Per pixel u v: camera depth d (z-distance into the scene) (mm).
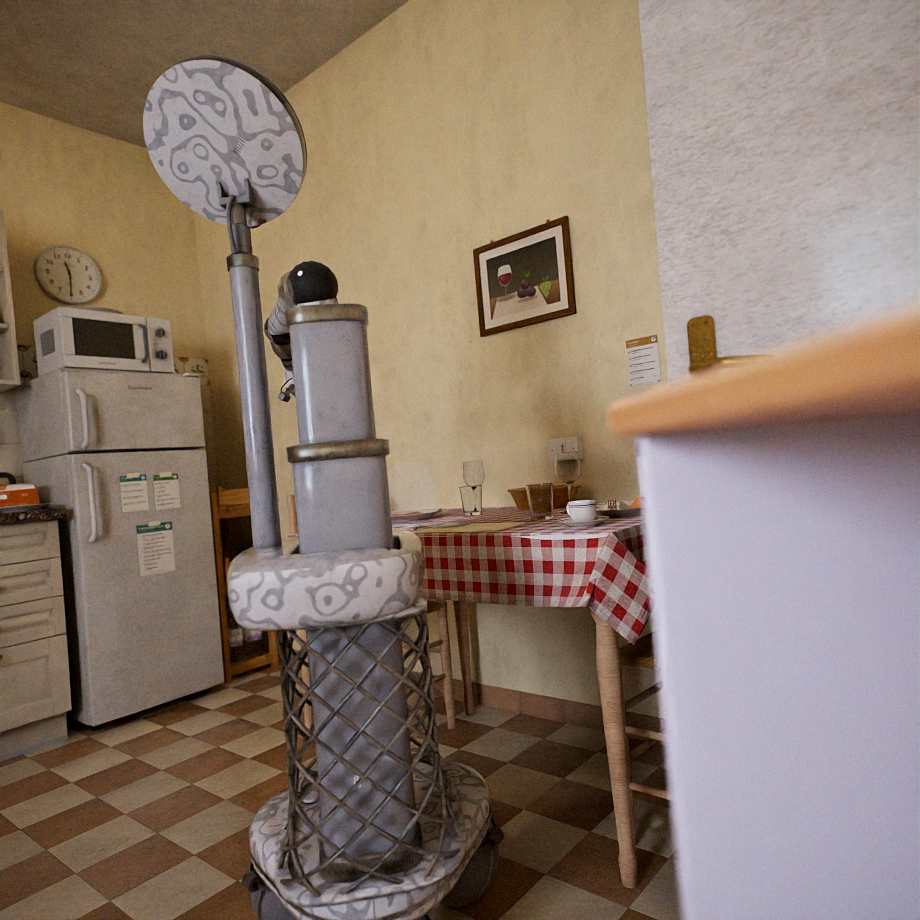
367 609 1059
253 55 2905
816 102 966
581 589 1356
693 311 1091
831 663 449
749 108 1023
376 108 2800
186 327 3691
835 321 962
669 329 1118
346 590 1044
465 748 2205
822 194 966
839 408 294
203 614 2983
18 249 3115
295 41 2836
